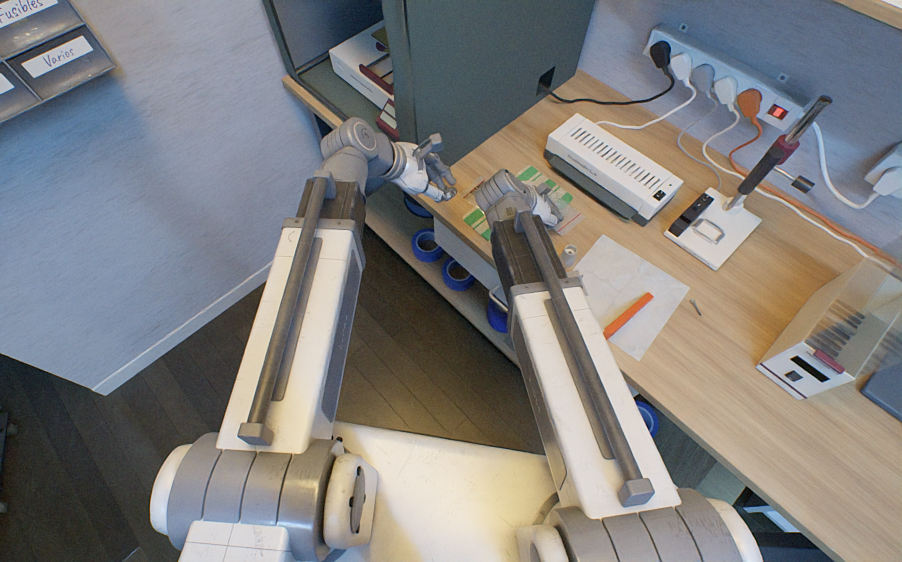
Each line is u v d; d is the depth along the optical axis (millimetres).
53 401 1609
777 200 1009
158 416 1578
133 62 1011
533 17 916
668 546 362
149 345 1613
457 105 931
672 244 962
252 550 370
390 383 1614
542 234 640
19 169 993
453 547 522
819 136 885
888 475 749
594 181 1006
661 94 1039
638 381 830
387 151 704
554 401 461
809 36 822
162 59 1047
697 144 1090
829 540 709
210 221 1443
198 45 1081
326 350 465
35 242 1116
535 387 506
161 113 1124
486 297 1584
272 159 1454
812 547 800
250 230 1589
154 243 1353
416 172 761
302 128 1456
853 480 747
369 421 1555
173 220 1347
